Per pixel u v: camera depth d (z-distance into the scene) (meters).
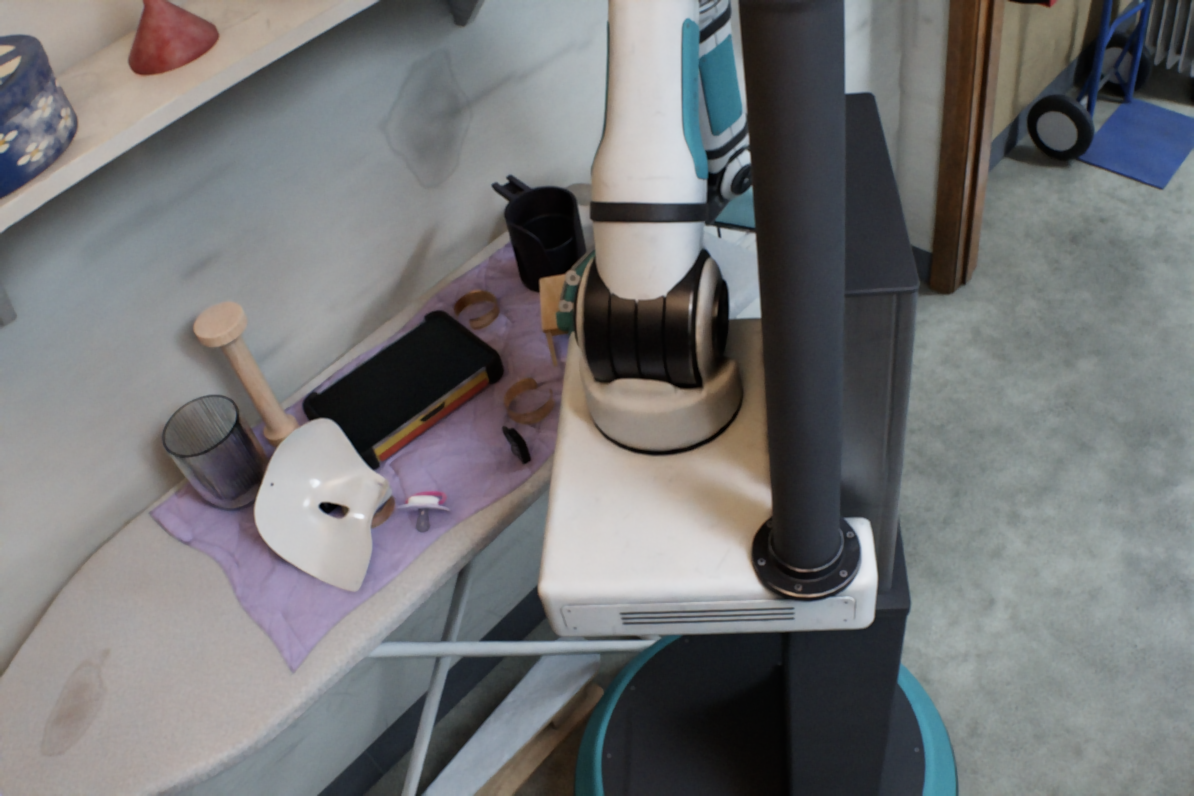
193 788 1.543
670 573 0.844
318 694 1.032
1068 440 2.183
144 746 1.001
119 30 0.982
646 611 0.857
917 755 1.514
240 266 1.219
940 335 2.456
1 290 0.927
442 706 1.961
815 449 0.700
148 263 1.125
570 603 0.859
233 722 1.006
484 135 1.418
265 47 0.903
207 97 0.883
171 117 0.866
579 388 1.004
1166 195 2.682
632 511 0.893
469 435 1.224
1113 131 2.898
